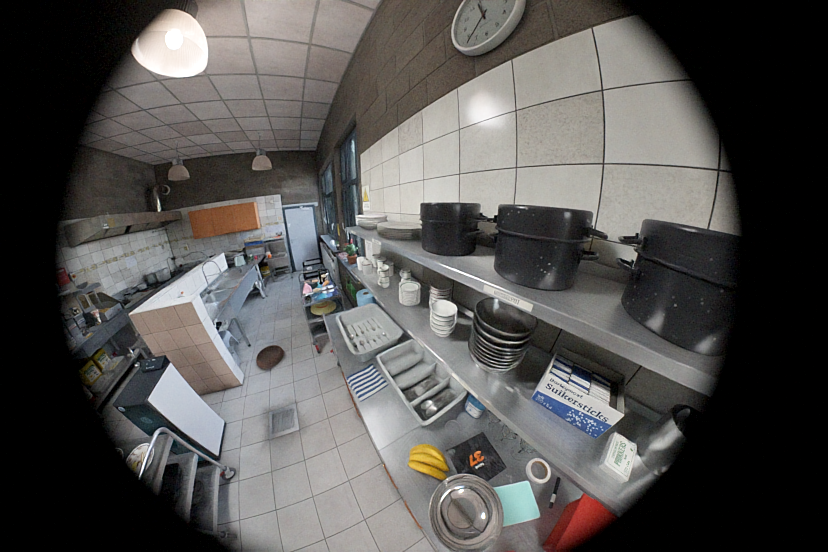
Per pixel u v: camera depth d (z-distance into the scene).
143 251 2.048
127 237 1.646
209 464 0.635
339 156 2.624
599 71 0.198
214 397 1.228
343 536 0.449
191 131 1.823
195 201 3.125
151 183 2.250
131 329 1.256
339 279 3.917
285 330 2.519
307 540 0.386
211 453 0.671
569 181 0.358
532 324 0.415
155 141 1.556
